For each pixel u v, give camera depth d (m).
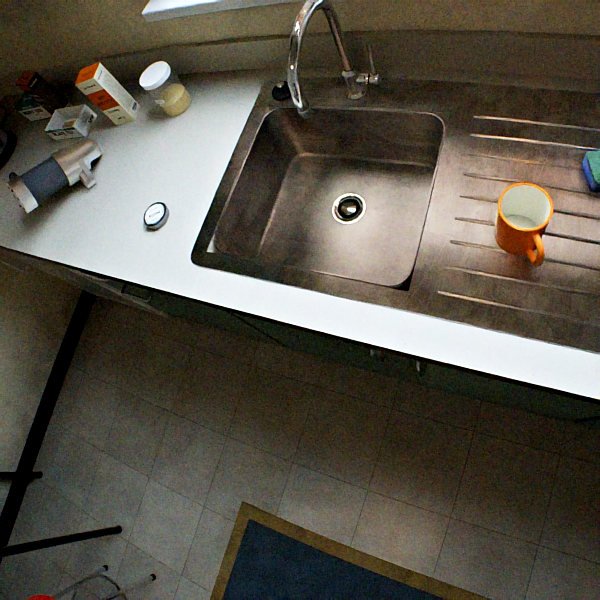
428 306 0.679
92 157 1.055
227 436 1.691
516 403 1.132
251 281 0.810
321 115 0.916
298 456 1.571
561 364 0.583
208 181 0.934
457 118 0.774
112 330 2.078
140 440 1.819
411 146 0.908
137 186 1.013
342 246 0.948
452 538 1.301
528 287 0.633
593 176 0.621
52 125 1.201
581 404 0.846
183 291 0.857
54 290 1.950
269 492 1.560
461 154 0.746
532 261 0.613
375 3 0.745
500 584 1.203
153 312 1.900
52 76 1.286
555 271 0.626
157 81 0.943
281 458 1.589
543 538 1.206
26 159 1.265
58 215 1.094
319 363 1.665
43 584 1.742
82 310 2.127
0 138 1.276
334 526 1.442
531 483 1.275
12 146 1.308
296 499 1.518
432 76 0.830
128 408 1.895
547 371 0.587
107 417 1.919
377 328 0.699
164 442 1.776
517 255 0.650
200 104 1.038
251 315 0.798
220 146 0.960
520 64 0.741
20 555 1.836
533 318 0.616
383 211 0.943
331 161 1.035
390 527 1.380
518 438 1.336
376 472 1.459
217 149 0.960
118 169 1.064
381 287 0.717
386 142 0.926
